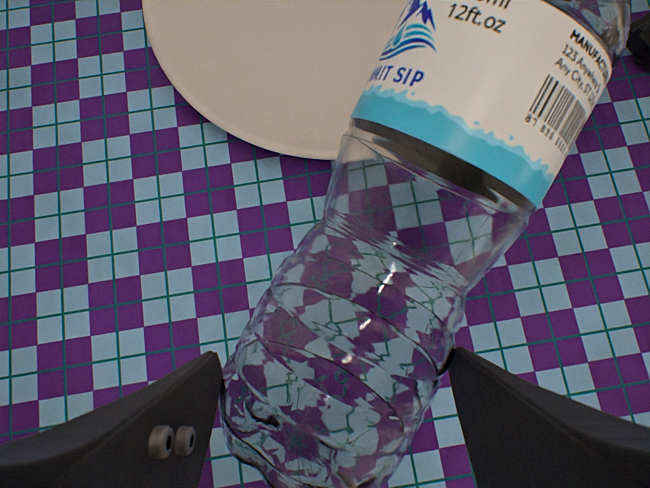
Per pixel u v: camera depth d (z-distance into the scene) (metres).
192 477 0.120
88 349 0.309
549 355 0.304
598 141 0.338
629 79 0.349
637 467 0.062
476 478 0.125
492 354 0.305
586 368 0.302
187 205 0.331
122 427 0.084
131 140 0.343
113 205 0.331
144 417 0.091
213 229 0.326
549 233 0.323
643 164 0.334
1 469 0.056
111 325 0.312
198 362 0.127
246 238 0.325
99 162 0.339
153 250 0.324
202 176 0.336
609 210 0.326
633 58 0.353
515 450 0.098
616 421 0.081
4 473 0.056
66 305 0.316
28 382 0.304
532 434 0.090
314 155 0.308
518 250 0.320
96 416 0.088
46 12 0.369
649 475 0.060
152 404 0.095
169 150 0.341
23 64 0.358
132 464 0.087
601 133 0.339
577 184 0.331
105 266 0.321
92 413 0.089
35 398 0.302
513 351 0.305
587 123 0.341
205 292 0.316
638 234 0.322
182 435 0.108
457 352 0.137
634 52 0.348
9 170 0.338
